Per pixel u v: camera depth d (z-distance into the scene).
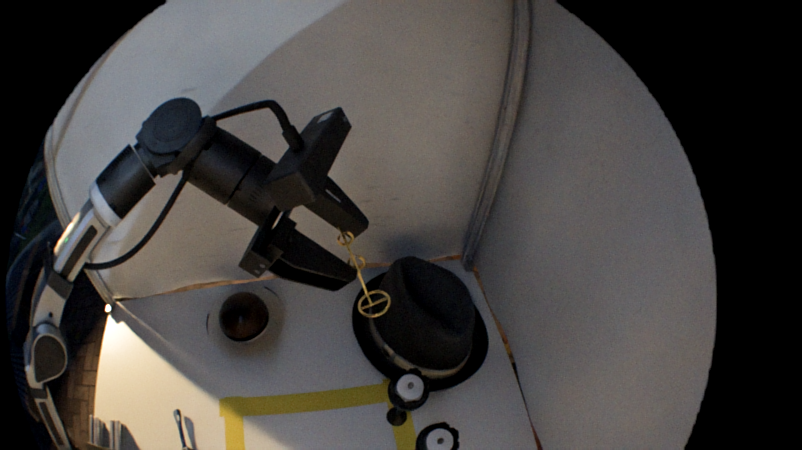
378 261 0.710
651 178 0.186
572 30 0.163
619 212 0.267
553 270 0.436
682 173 0.112
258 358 0.569
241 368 0.555
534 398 0.494
